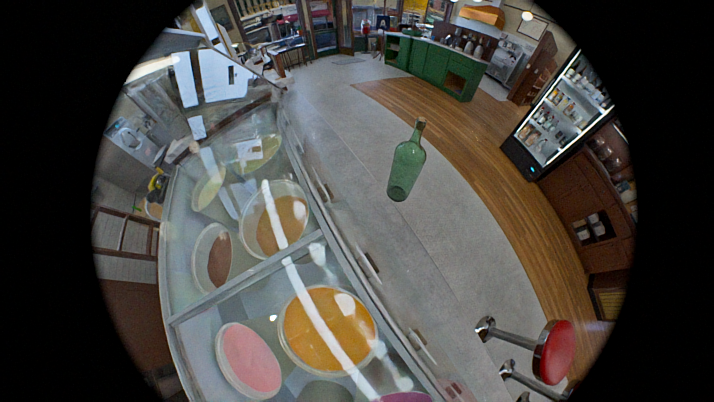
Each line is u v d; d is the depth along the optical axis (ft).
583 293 2.398
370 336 0.990
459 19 8.800
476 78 5.293
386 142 5.003
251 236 1.396
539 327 2.385
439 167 4.619
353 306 1.109
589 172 1.996
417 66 7.242
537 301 2.760
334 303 1.114
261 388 0.725
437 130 5.415
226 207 1.647
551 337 0.876
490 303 2.983
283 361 0.874
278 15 5.278
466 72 5.030
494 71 10.620
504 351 2.329
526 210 4.058
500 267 3.347
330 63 9.717
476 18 6.496
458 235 3.757
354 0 6.309
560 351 0.691
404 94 6.667
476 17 6.392
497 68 10.429
